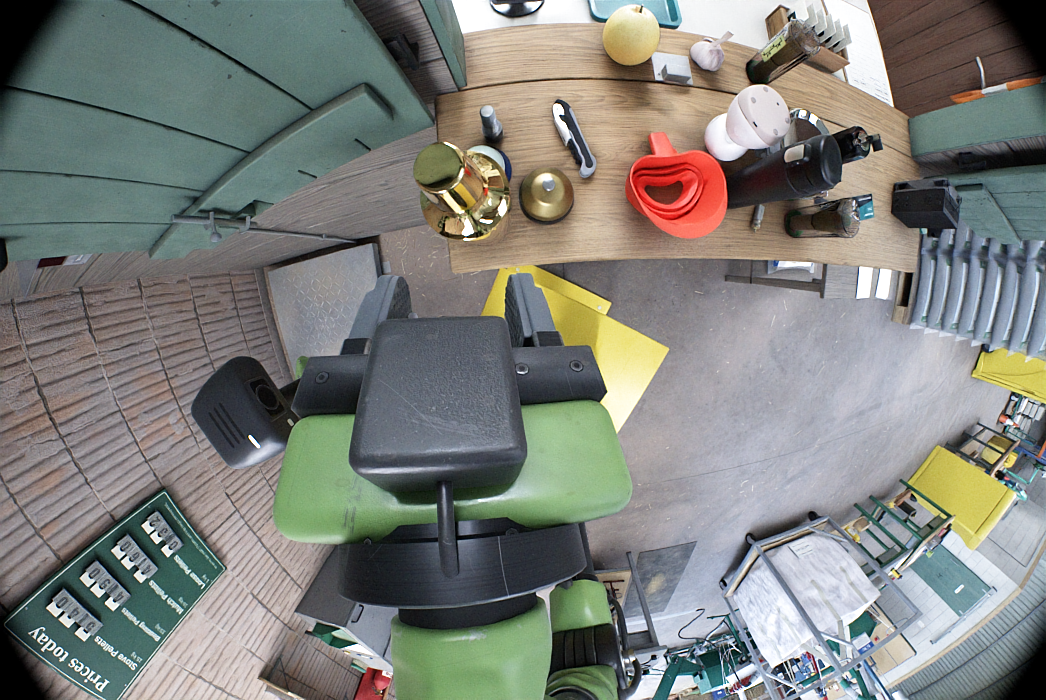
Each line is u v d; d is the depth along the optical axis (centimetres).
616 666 13.1
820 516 181.0
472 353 5.4
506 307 14.5
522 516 5.5
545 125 33.1
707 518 187.7
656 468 168.8
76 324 34.6
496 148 33.9
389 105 24.8
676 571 213.1
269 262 120.3
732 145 27.6
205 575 67.1
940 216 21.7
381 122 25.7
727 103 29.8
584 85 30.7
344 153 31.0
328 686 103.6
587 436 6.9
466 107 32.2
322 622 108.3
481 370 5.2
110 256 33.5
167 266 62.7
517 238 38.6
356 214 83.7
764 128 21.4
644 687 419.0
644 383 64.7
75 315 34.0
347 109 21.1
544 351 8.6
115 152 8.5
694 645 290.4
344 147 29.6
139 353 60.4
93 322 41.1
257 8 7.3
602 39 27.8
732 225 36.5
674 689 465.1
